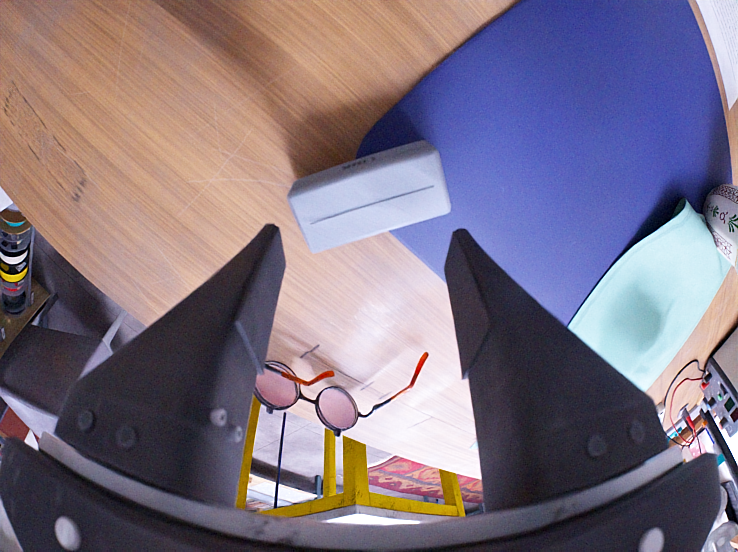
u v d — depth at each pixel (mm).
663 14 70
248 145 117
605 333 183
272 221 136
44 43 65
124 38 80
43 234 124
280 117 112
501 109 111
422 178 107
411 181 107
